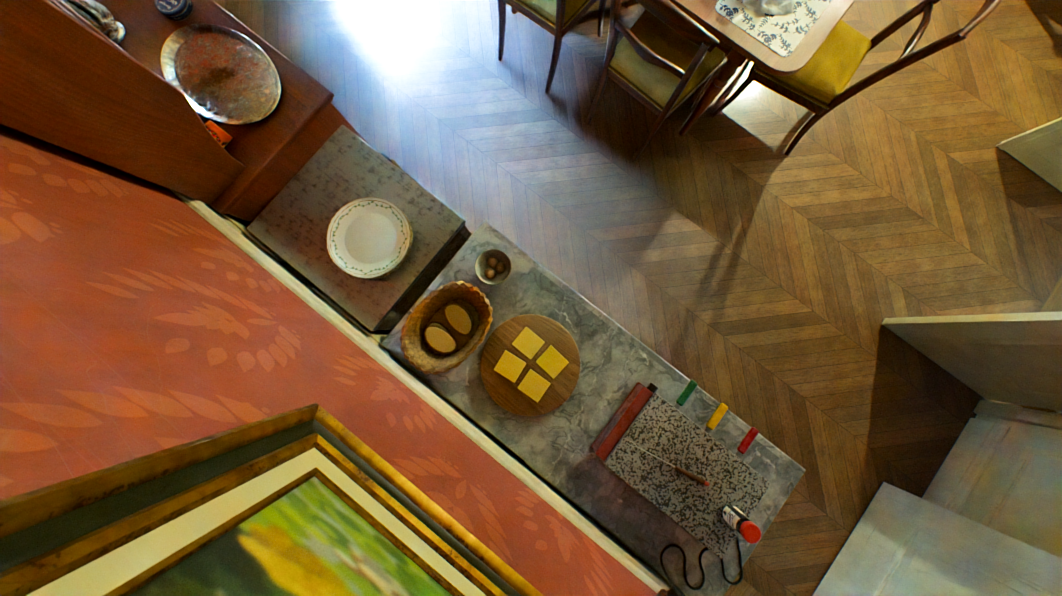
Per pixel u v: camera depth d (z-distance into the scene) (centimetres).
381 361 100.2
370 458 53.5
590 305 110.7
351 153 117.5
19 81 65.9
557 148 211.6
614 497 104.3
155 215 84.4
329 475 47.5
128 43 116.6
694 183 210.2
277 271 103.7
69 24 66.4
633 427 96.2
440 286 103.6
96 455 33.2
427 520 51.8
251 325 71.4
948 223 209.5
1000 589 133.9
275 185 123.2
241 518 34.6
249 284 86.9
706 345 199.3
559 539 82.6
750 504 94.3
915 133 215.9
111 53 73.1
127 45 116.5
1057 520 148.8
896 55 221.8
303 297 102.0
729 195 209.7
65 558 23.4
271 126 114.0
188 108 89.9
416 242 114.3
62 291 46.8
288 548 35.7
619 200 208.4
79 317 45.1
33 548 23.2
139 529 27.6
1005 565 136.3
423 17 220.3
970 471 181.7
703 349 199.0
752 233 207.2
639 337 199.3
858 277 205.0
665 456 95.4
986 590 136.6
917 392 197.9
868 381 198.2
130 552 26.6
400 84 215.0
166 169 94.5
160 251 72.0
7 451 29.2
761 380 197.5
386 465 53.9
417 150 210.3
